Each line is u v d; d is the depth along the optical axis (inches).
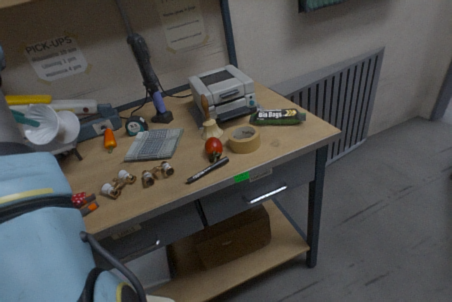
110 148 36.73
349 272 50.26
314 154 32.10
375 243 53.85
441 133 76.53
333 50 59.20
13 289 6.43
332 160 75.45
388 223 56.87
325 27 55.23
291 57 56.16
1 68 11.77
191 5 43.57
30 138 27.52
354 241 55.10
